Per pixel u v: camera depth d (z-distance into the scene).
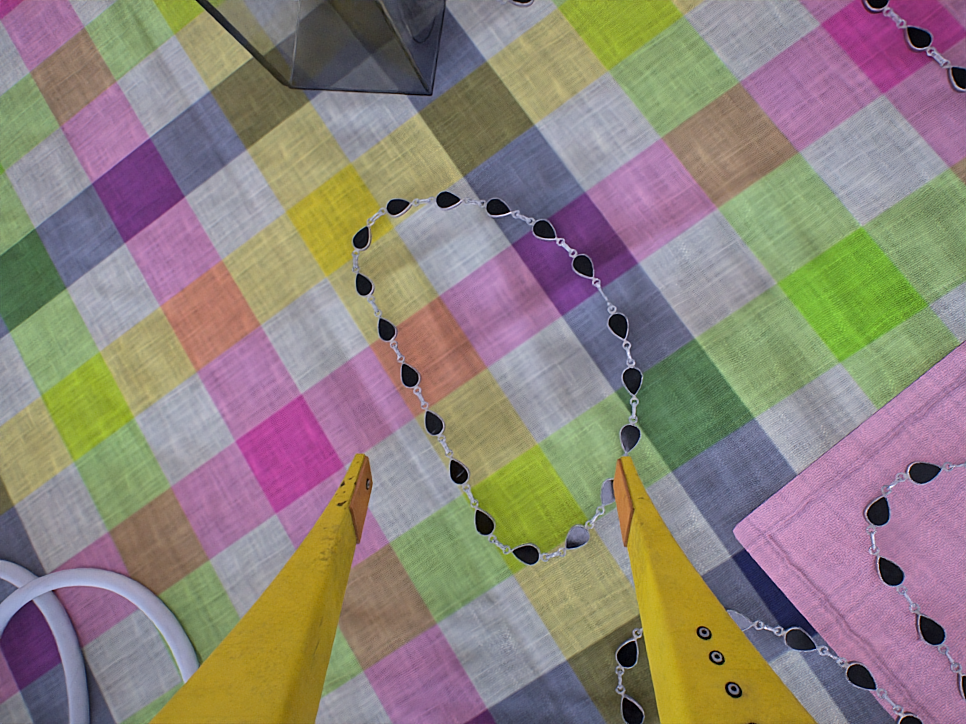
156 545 0.289
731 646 0.142
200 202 0.303
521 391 0.264
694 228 0.257
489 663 0.255
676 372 0.253
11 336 0.316
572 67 0.274
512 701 0.252
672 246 0.258
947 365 0.234
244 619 0.150
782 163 0.253
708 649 0.142
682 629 0.146
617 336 0.256
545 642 0.252
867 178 0.247
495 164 0.276
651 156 0.264
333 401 0.279
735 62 0.261
